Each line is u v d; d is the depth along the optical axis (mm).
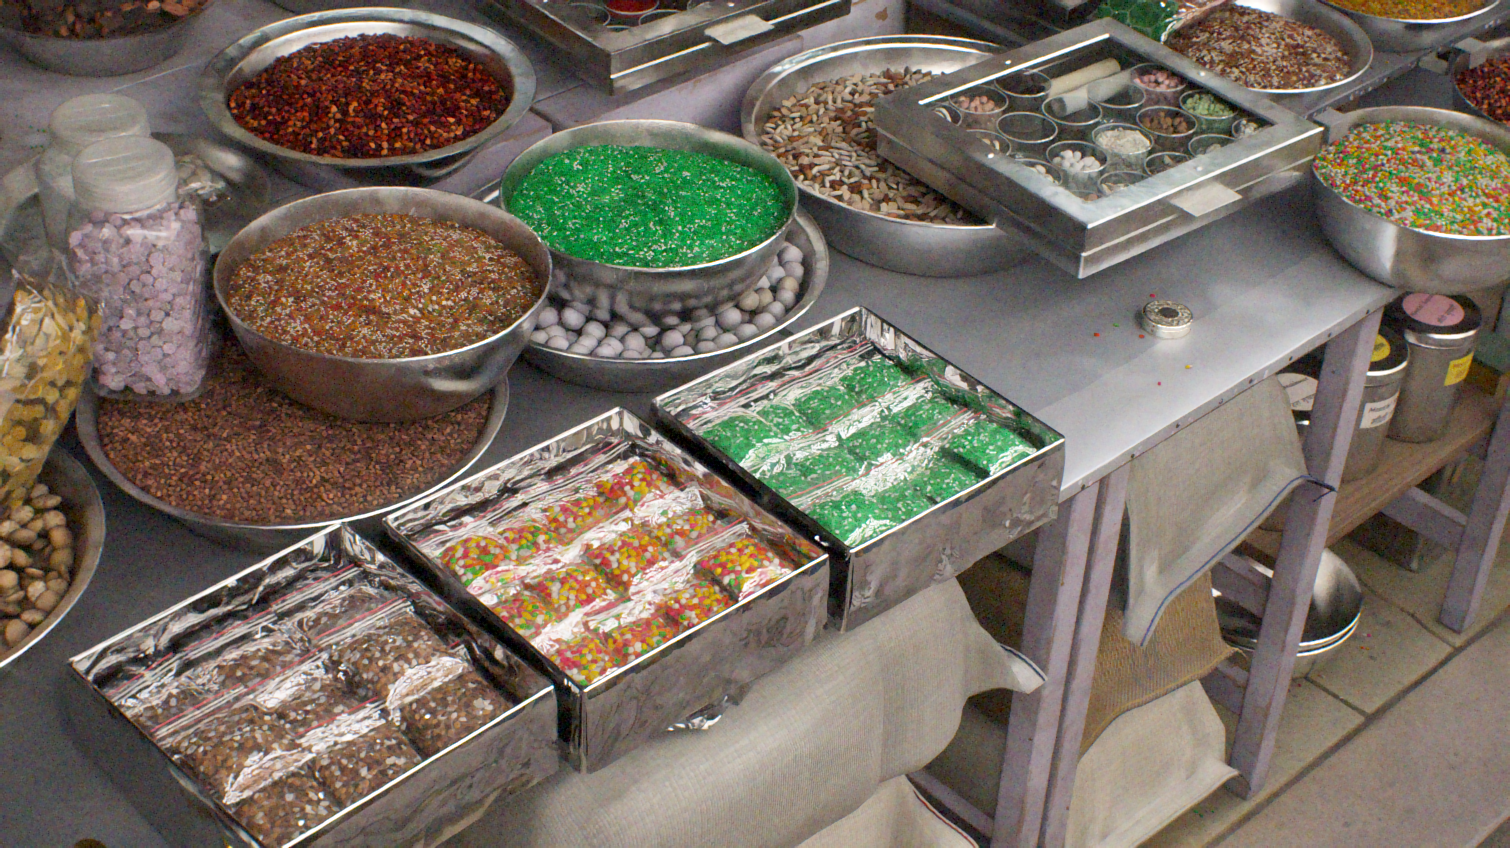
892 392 1882
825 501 1733
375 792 1451
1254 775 2525
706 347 1908
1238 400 2178
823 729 1791
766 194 1985
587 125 2035
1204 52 2248
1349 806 2551
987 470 1803
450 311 1791
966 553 1770
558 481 1787
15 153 2036
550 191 1973
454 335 1761
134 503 1804
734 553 1677
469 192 2090
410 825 1492
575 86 2188
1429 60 2402
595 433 1790
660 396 1813
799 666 1805
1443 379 2545
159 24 2132
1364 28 2356
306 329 1755
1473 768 2609
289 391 1752
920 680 1898
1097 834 2376
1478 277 2098
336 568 1684
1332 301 2125
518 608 1641
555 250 1863
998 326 2065
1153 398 1985
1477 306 2559
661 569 1687
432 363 1704
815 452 1816
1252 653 2637
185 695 1553
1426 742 2640
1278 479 2224
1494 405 2668
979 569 2236
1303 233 2222
